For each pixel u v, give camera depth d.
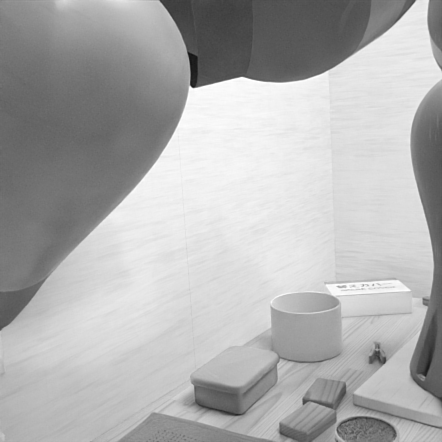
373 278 1.315
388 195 1.263
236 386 0.775
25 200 0.231
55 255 0.271
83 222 0.262
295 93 1.176
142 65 0.227
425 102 0.761
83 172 0.235
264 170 1.086
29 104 0.206
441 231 0.764
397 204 1.254
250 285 1.059
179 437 0.733
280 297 1.036
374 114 1.253
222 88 0.966
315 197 1.267
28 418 0.670
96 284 0.749
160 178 0.845
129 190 0.276
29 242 0.250
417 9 1.166
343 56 0.327
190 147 0.900
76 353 0.726
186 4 0.315
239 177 1.017
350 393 0.829
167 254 0.864
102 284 0.758
